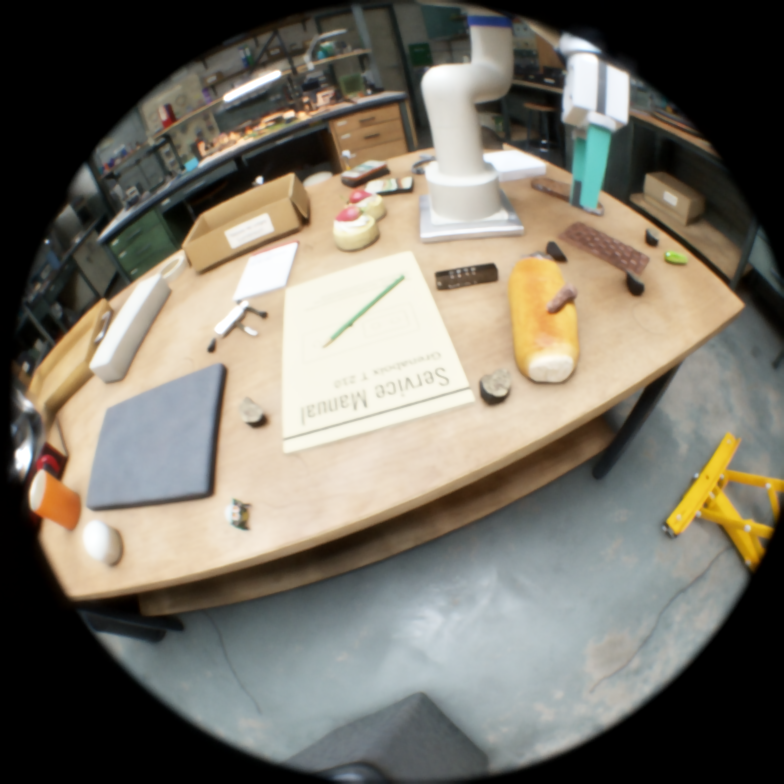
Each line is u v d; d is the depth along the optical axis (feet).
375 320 1.521
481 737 2.061
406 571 3.306
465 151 1.492
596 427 3.073
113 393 1.719
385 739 1.282
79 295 8.261
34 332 6.329
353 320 1.523
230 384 1.507
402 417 1.226
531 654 2.545
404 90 11.066
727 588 2.154
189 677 2.649
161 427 1.362
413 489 1.094
